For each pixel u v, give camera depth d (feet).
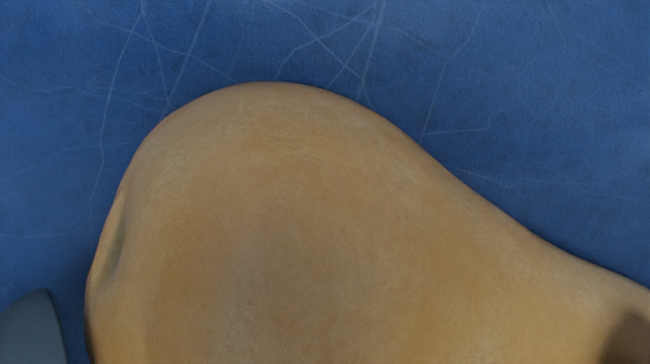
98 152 0.685
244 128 0.517
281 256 0.482
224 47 0.641
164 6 0.631
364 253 0.494
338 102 0.554
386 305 0.496
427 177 0.543
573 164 0.654
